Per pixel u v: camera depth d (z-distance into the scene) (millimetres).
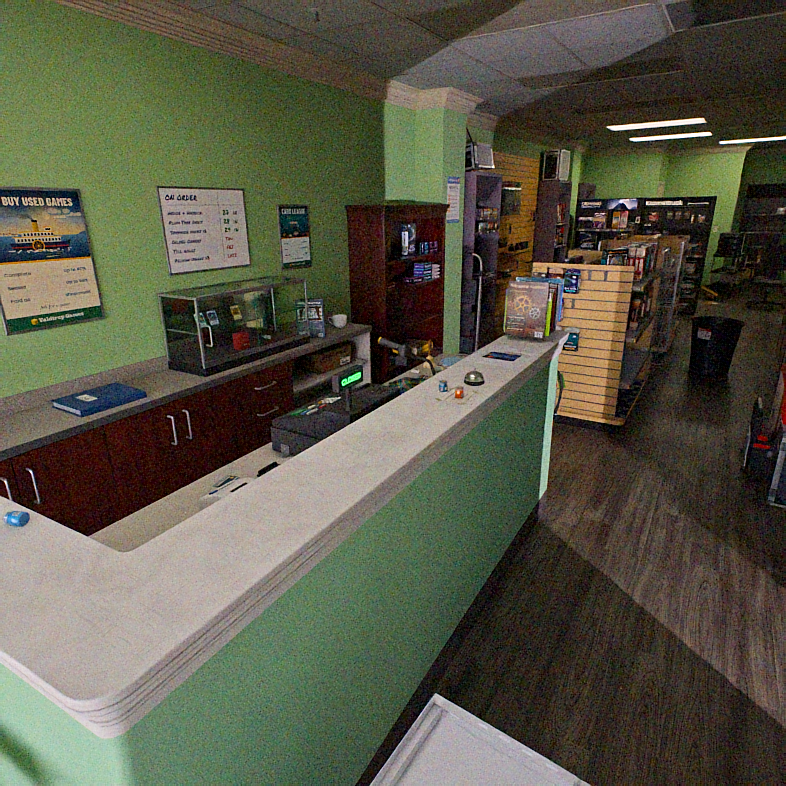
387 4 2789
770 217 11852
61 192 2530
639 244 4574
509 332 2854
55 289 2570
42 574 1084
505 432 2437
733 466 3881
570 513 3301
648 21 3138
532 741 1926
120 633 932
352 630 1501
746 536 3081
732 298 10403
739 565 2839
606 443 4253
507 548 2773
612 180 10656
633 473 3783
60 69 2470
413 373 3030
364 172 4520
